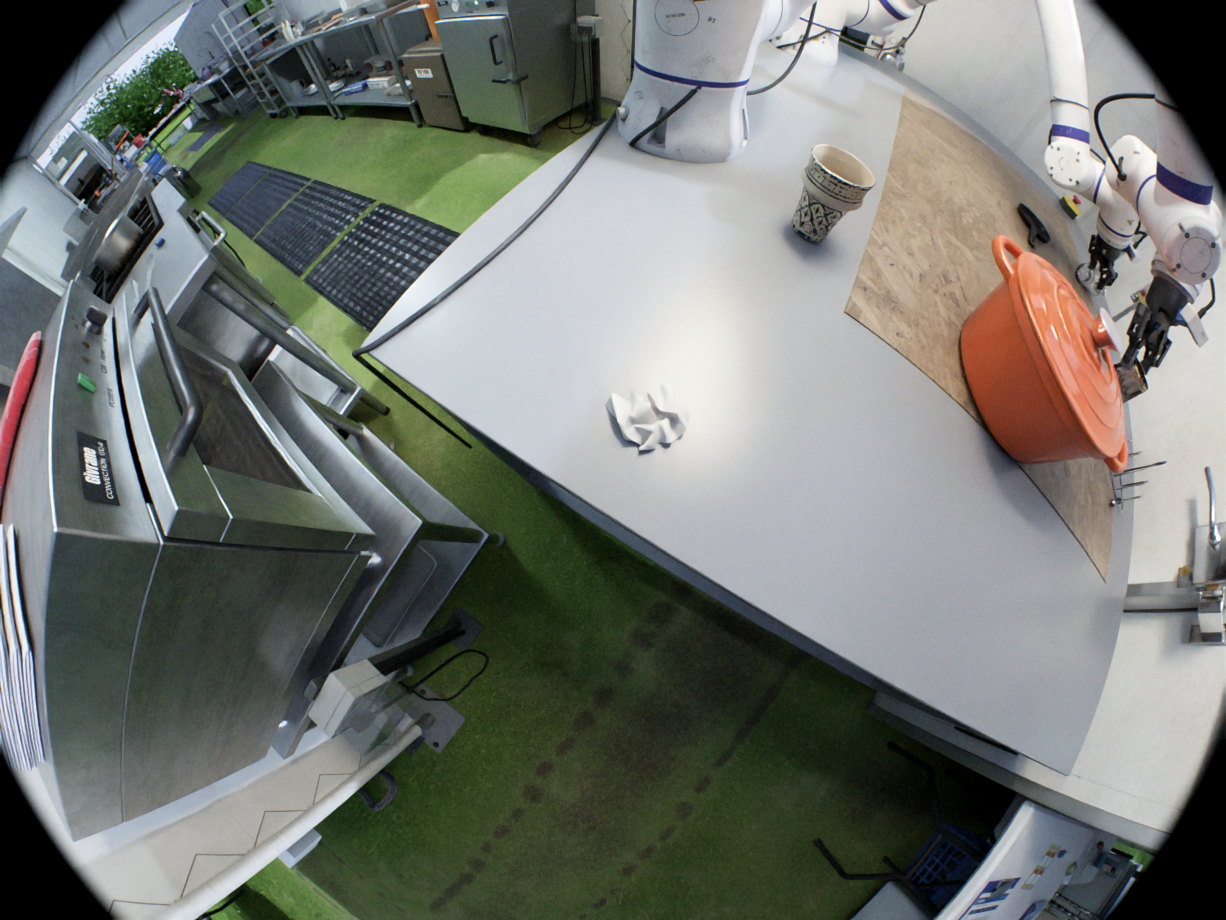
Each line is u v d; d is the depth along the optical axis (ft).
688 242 1.220
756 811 3.078
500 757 3.286
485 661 3.543
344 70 5.855
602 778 3.239
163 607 0.565
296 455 1.577
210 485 0.764
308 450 1.949
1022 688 0.815
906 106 1.755
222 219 5.595
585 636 3.612
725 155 1.320
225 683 0.890
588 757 3.301
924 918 1.463
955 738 1.967
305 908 2.235
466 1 2.580
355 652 2.926
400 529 1.846
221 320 2.781
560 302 1.157
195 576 0.671
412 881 2.723
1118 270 1.501
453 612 3.641
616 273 1.184
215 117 9.035
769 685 3.445
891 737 3.206
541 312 1.149
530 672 3.523
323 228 5.009
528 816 3.102
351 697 1.452
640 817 3.108
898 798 2.953
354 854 2.764
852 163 0.945
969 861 1.789
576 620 3.650
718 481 1.026
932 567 0.956
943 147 1.603
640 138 1.292
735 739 3.325
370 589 1.770
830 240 1.246
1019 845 0.779
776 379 1.096
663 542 0.990
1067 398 0.623
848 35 9.188
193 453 0.780
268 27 5.084
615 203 1.269
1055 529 0.962
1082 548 0.932
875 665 0.894
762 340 1.127
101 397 0.531
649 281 1.176
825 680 3.444
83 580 0.297
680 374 1.098
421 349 1.126
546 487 3.219
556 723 3.394
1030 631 0.871
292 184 5.547
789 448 1.047
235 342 3.114
